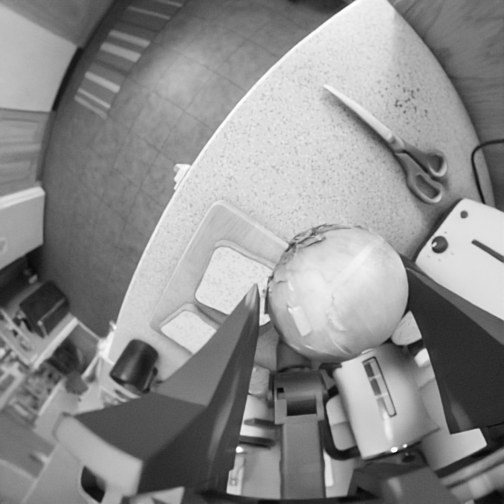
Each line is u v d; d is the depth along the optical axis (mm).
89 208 1156
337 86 132
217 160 177
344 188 181
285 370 244
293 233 209
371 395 194
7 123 379
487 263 93
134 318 305
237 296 219
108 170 1020
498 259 81
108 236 1262
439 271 152
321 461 109
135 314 298
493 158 109
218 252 193
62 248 1370
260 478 318
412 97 120
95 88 719
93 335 2069
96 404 1347
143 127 896
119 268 1401
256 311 73
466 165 139
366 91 130
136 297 276
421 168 157
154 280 255
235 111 154
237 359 51
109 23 453
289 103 147
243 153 173
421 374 254
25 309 1113
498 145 88
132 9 425
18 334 1001
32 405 1335
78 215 1188
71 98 721
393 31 80
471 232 122
